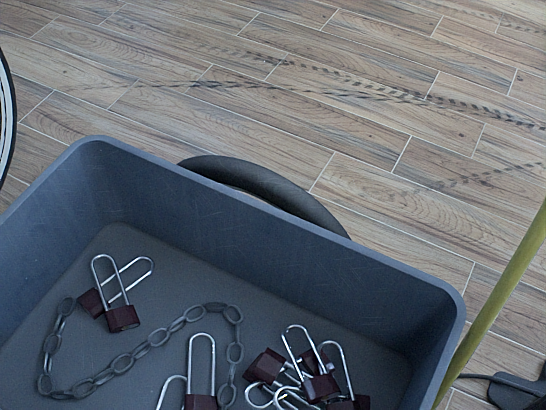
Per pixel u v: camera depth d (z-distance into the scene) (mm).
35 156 1442
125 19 1822
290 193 870
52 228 909
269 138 1492
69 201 925
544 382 1077
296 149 1469
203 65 1673
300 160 1446
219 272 990
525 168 1449
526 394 1062
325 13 1855
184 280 978
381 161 1450
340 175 1418
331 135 1503
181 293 962
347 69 1674
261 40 1754
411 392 795
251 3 1884
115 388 856
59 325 917
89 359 883
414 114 1561
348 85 1629
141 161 891
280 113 1550
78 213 958
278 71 1661
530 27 1859
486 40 1795
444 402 1068
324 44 1748
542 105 1606
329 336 921
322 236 803
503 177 1427
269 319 938
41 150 1455
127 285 968
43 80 1630
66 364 876
